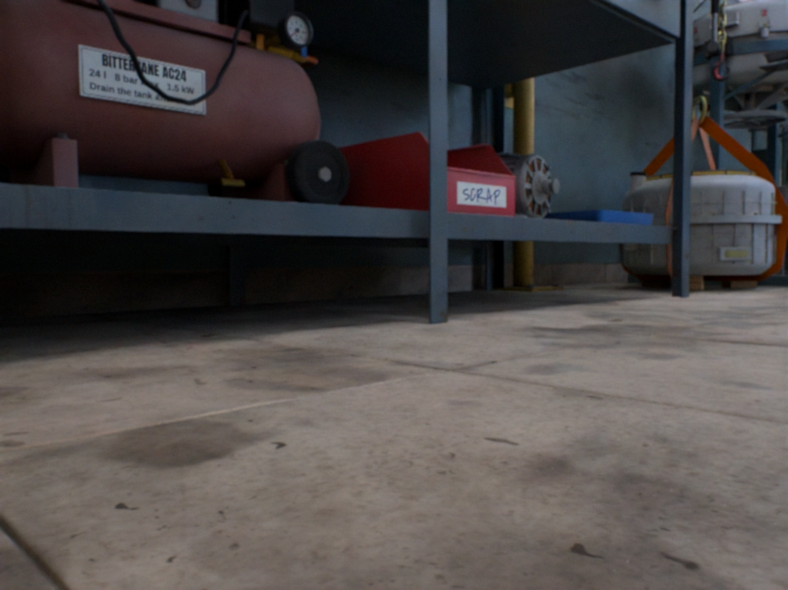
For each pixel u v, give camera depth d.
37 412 0.471
